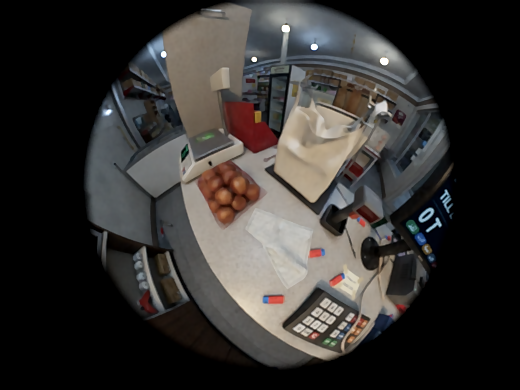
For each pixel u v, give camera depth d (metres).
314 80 2.560
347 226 0.281
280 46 1.524
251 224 0.276
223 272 0.182
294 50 1.682
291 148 0.274
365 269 0.168
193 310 0.297
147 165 0.762
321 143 0.210
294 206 0.330
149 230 0.671
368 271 0.160
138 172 0.669
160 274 0.385
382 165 2.217
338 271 0.186
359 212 0.149
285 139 0.281
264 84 4.254
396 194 1.126
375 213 0.120
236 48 0.213
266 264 0.210
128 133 0.547
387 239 0.215
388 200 1.338
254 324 0.374
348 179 1.806
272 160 0.486
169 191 1.275
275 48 1.696
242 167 0.438
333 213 0.293
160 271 0.406
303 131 0.229
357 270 0.174
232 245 0.234
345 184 1.695
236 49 0.219
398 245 0.103
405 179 0.892
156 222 0.884
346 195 0.375
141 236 0.486
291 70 1.185
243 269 0.196
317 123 0.296
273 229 0.267
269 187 0.376
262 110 5.310
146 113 1.149
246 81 2.621
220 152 0.389
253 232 0.256
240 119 0.436
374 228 0.258
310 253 0.225
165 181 1.126
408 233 0.063
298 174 0.316
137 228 0.478
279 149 0.317
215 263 0.194
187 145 0.437
